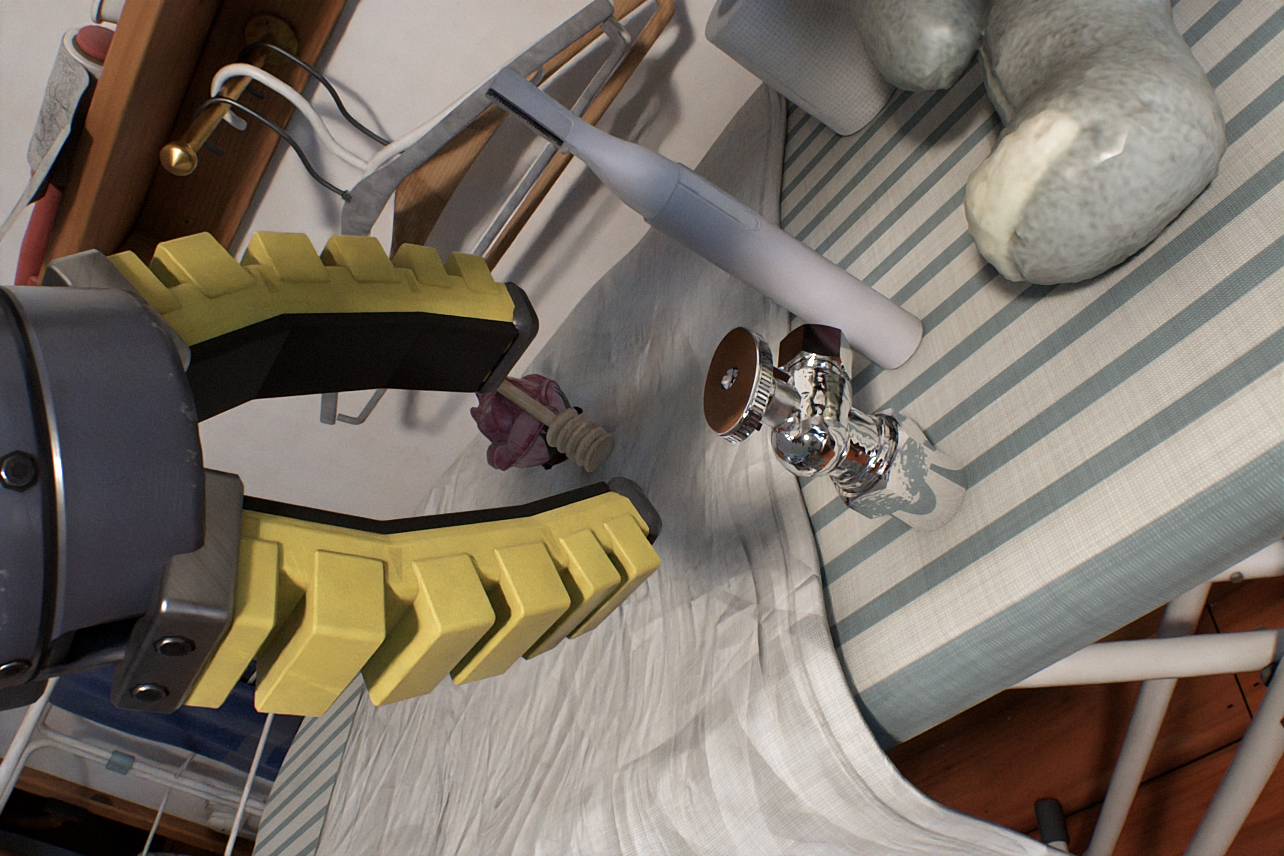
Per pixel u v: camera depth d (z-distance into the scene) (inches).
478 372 7.57
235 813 65.68
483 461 27.10
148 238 32.33
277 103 29.00
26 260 28.40
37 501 4.01
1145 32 9.18
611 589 6.18
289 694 5.13
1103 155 8.35
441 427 39.31
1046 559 9.04
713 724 11.68
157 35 21.87
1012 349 10.69
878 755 9.86
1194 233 9.21
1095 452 9.06
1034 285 10.87
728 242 11.10
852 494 10.13
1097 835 34.69
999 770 49.38
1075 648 9.51
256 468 41.54
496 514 6.02
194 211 31.78
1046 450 9.59
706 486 15.02
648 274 22.29
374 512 43.24
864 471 9.90
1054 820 44.23
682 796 11.89
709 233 11.02
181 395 4.55
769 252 11.26
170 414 4.48
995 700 50.13
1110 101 8.41
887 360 12.21
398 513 43.21
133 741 59.96
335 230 32.95
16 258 34.31
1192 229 9.25
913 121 15.01
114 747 60.75
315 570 4.96
